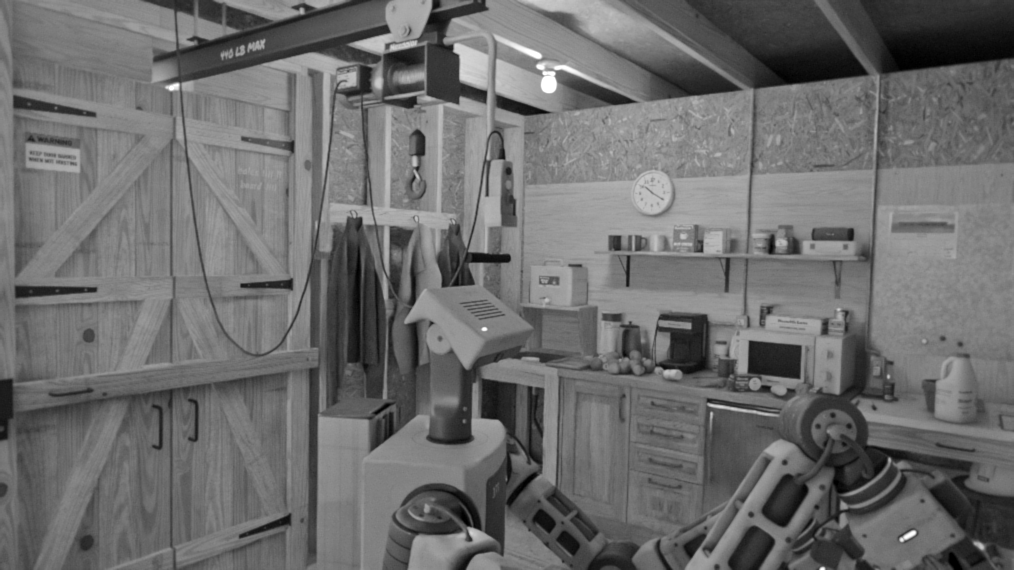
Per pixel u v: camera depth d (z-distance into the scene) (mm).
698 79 4243
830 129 3483
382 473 1013
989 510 3131
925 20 3111
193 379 2738
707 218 3857
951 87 3176
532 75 4176
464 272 3984
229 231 2929
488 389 4645
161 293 2685
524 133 4592
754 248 3554
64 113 2380
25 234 2325
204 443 2886
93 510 2542
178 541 2812
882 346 3355
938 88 3206
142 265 2643
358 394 3711
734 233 3770
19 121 2295
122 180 2549
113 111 2511
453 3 1837
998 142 3077
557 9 3081
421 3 1845
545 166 4500
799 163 3575
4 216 2236
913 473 686
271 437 3147
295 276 3157
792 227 3454
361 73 1932
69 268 2438
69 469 2470
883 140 3345
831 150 3483
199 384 2761
